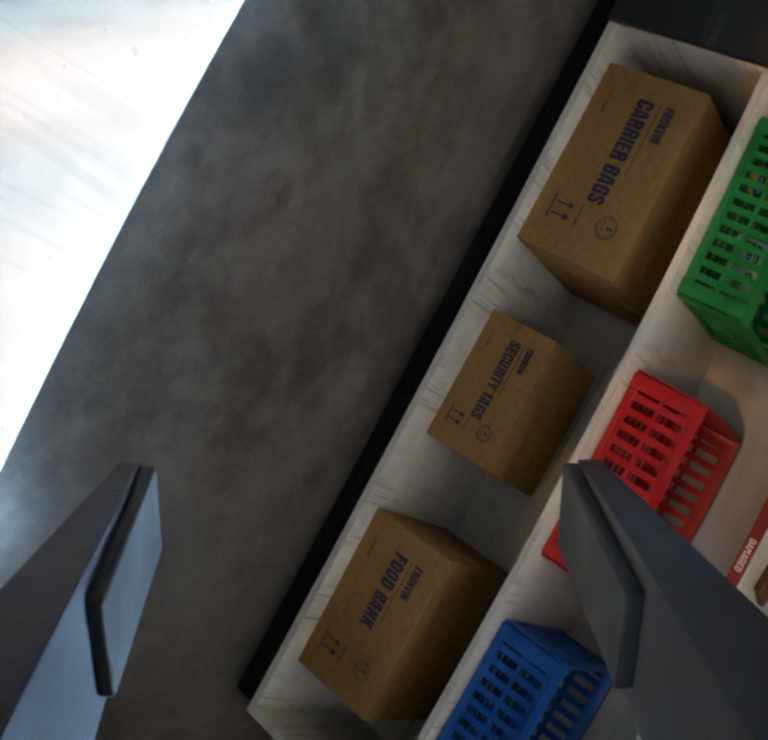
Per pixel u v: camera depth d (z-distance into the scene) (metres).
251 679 2.244
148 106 0.473
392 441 2.162
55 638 0.086
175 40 0.470
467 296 2.164
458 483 2.399
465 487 2.429
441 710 1.923
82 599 0.096
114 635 0.101
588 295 2.316
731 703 0.075
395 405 2.247
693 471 2.120
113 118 0.462
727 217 1.997
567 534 0.126
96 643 0.098
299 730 2.177
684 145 2.035
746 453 2.132
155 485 0.127
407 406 2.228
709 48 1.991
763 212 2.129
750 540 1.654
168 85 0.477
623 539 0.108
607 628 0.106
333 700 2.377
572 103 2.157
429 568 2.081
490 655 1.945
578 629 2.228
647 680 0.097
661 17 2.068
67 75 0.436
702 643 0.084
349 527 2.159
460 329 2.164
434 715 1.928
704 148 2.106
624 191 2.074
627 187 2.073
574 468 0.128
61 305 0.480
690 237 1.924
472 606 2.210
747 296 1.869
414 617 2.068
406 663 2.099
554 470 2.379
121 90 0.459
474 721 1.924
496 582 2.249
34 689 0.079
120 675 0.103
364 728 2.405
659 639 0.094
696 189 2.145
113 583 0.101
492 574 2.219
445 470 2.335
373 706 2.072
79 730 0.092
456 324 2.159
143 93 0.469
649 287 2.151
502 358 2.173
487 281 2.169
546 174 2.178
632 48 2.226
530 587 1.988
